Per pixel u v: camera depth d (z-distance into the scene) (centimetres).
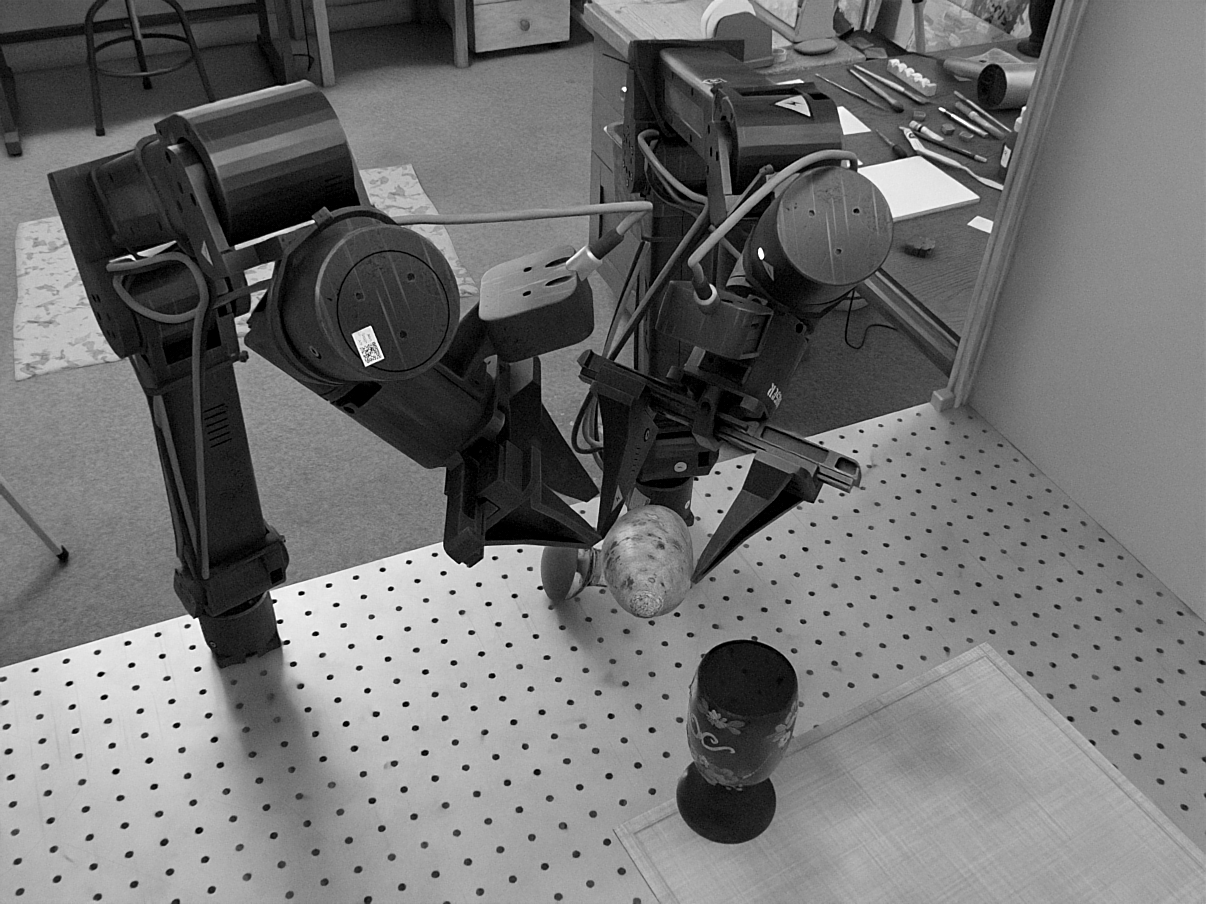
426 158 347.5
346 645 98.6
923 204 175.1
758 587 105.2
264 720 92.5
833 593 104.9
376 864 83.3
